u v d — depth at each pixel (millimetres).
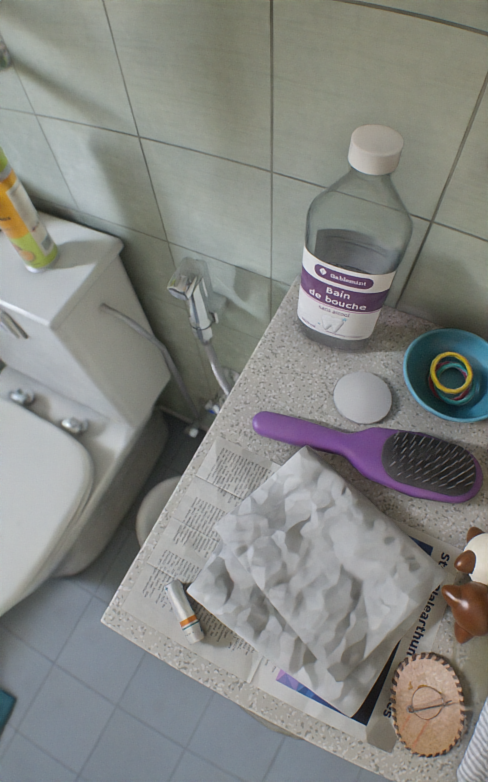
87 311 583
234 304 610
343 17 250
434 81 259
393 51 255
